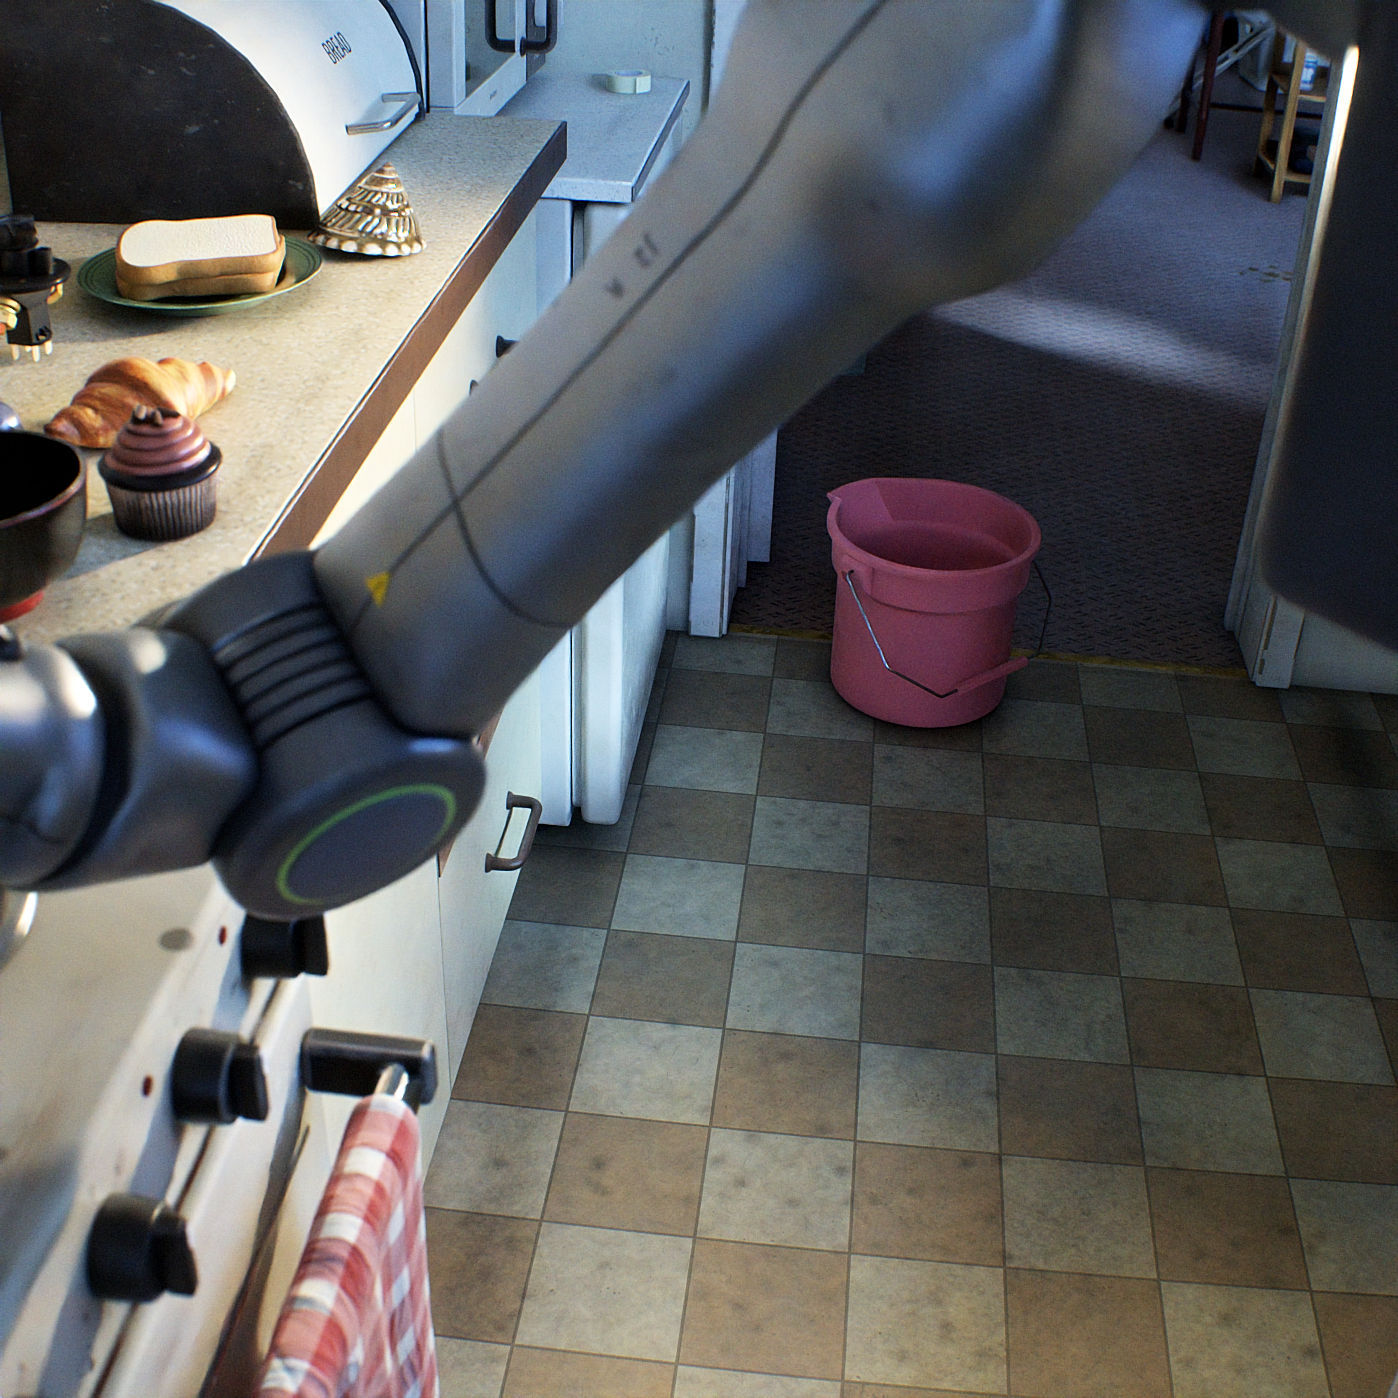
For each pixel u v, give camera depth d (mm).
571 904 2137
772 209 506
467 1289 1640
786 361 526
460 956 1709
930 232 487
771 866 2218
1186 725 2540
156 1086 655
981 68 461
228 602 604
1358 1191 1783
